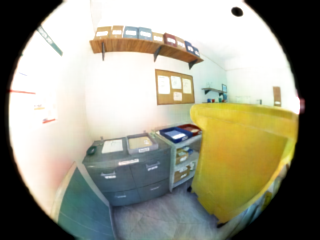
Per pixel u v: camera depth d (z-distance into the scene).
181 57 1.153
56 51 0.155
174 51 0.985
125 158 0.599
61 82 0.320
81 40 0.406
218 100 1.626
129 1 0.371
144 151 0.685
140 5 0.503
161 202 0.747
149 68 1.091
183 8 0.524
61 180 0.169
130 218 0.463
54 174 0.139
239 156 0.308
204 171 0.634
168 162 0.778
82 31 0.334
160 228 0.325
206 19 0.633
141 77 1.066
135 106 1.086
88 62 0.748
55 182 0.115
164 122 1.281
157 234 0.235
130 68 0.991
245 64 1.271
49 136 0.201
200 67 1.507
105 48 0.724
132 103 1.066
